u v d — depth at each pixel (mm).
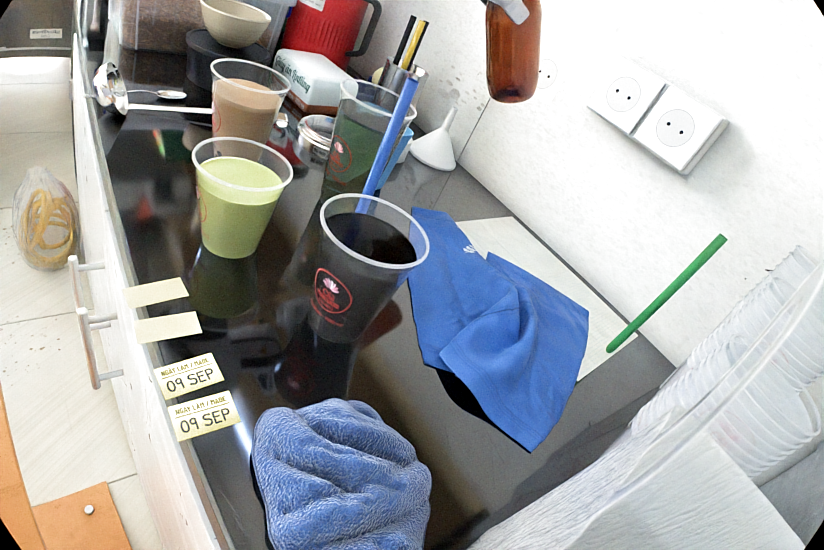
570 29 644
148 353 339
